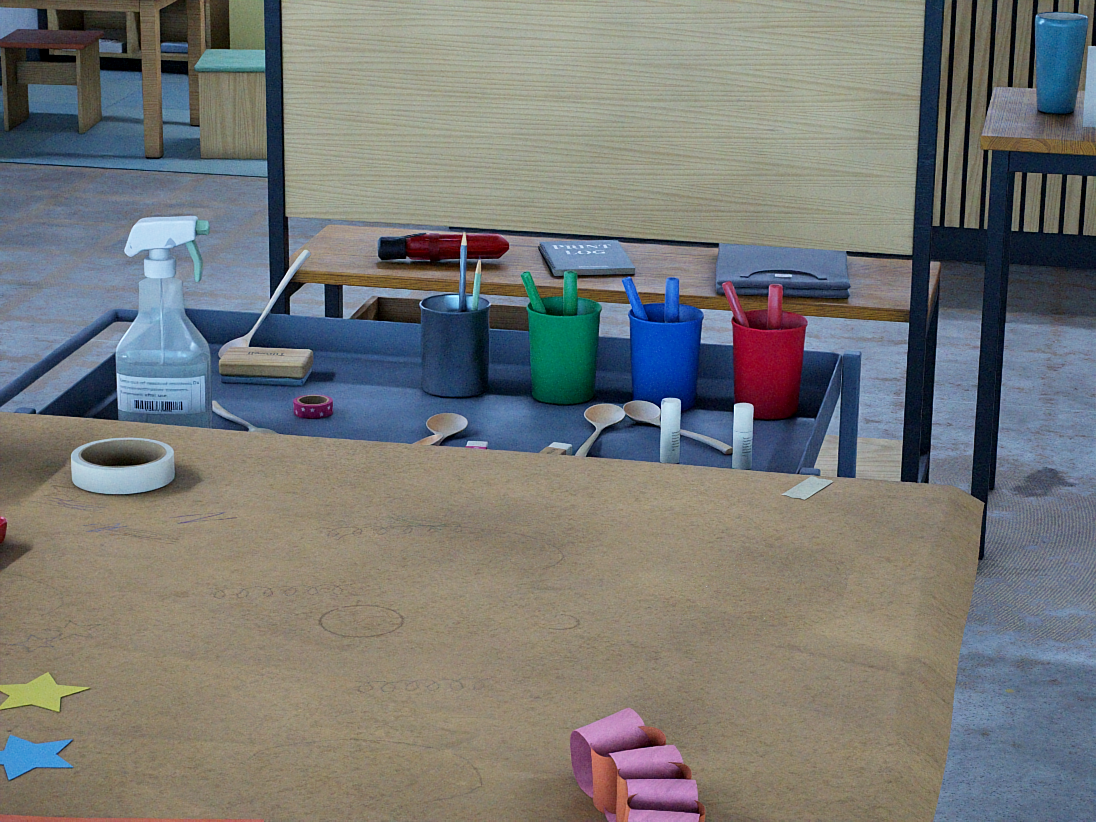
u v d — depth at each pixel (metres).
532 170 4.767
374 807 1.833
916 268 4.672
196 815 1.818
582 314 3.025
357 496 2.436
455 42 4.726
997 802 3.889
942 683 2.076
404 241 4.986
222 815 1.819
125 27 9.458
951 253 6.883
